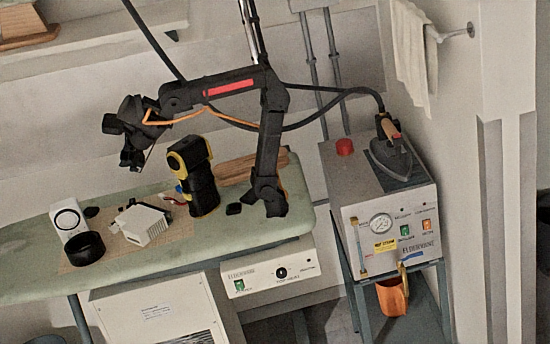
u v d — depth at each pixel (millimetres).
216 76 1501
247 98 2134
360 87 1805
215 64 2050
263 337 2523
